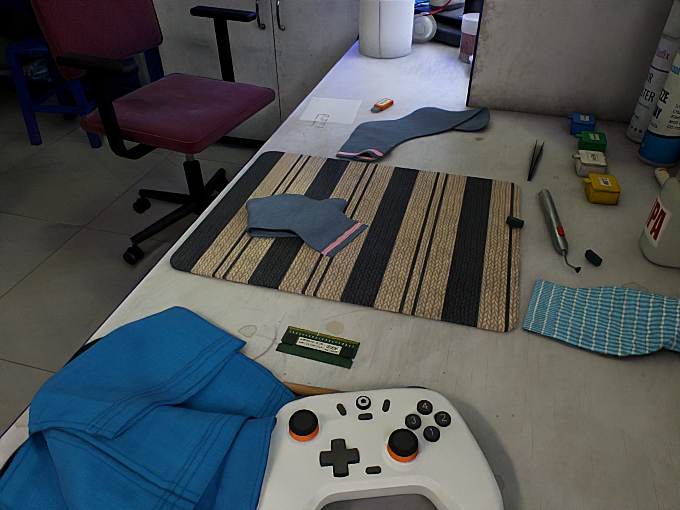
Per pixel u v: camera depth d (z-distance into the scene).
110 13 1.518
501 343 0.448
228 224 0.584
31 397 1.311
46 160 2.315
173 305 0.486
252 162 0.709
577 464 0.360
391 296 0.490
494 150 0.737
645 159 0.702
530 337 0.454
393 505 0.337
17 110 2.763
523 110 0.841
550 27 0.758
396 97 0.896
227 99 1.583
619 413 0.392
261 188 0.647
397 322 0.468
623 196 0.639
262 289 0.503
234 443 0.326
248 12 1.631
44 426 0.314
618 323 0.459
